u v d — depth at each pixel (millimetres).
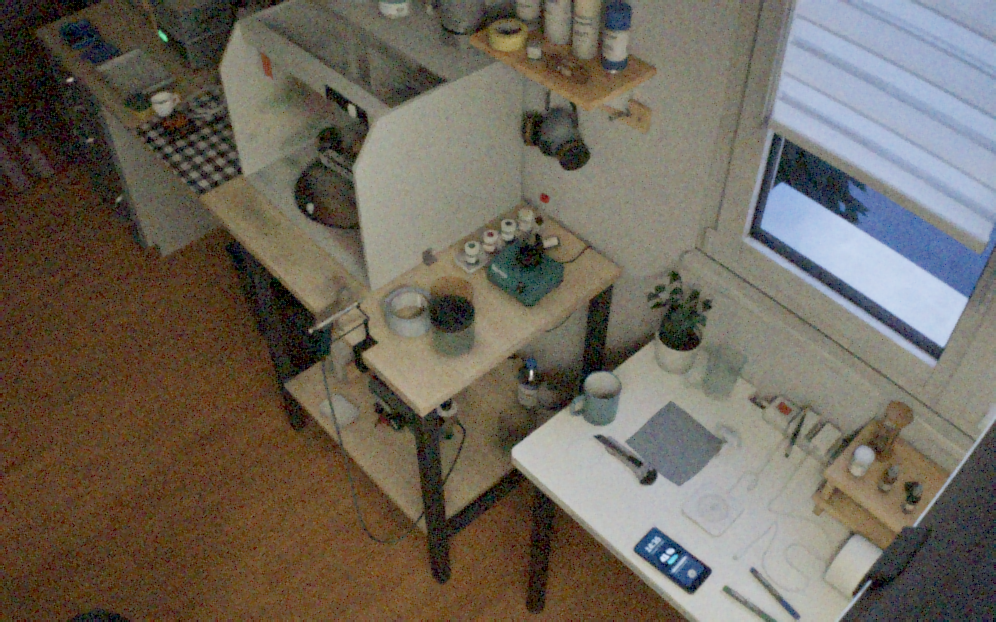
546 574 2274
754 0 1495
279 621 2405
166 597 2442
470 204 2152
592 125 2001
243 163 2326
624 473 1854
